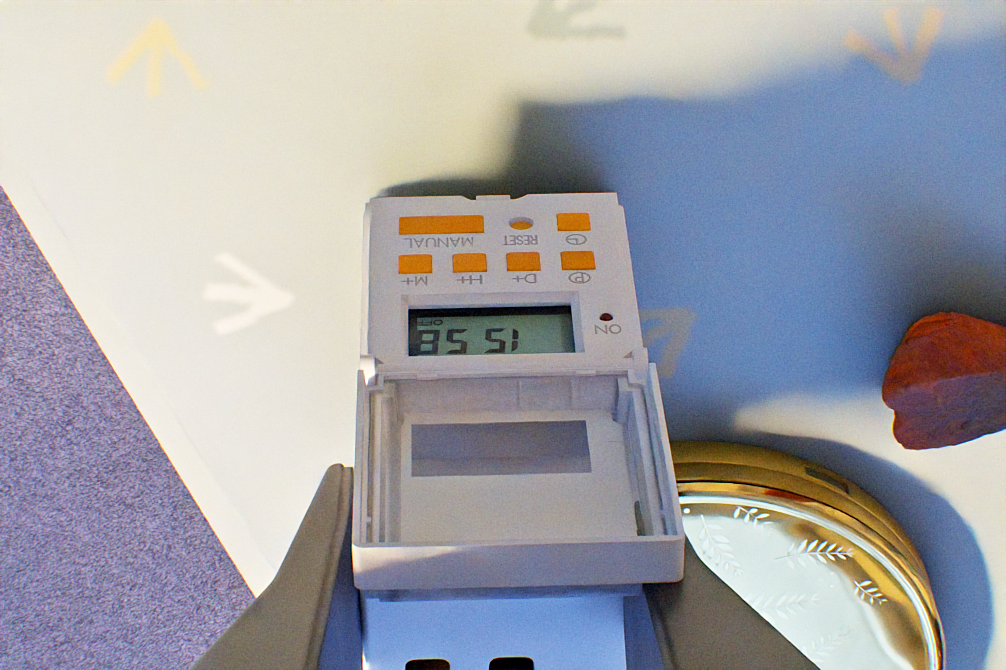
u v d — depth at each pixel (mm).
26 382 1430
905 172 366
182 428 388
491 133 360
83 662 1553
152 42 349
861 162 365
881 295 378
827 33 353
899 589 395
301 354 380
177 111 356
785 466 390
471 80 355
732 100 358
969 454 396
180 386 383
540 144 361
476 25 350
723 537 387
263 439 389
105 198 363
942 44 354
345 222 367
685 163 364
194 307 375
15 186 363
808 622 397
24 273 1388
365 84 355
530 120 359
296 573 275
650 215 369
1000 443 395
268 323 377
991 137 363
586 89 356
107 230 367
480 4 348
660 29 351
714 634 259
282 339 379
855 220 370
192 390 383
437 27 350
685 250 372
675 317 379
